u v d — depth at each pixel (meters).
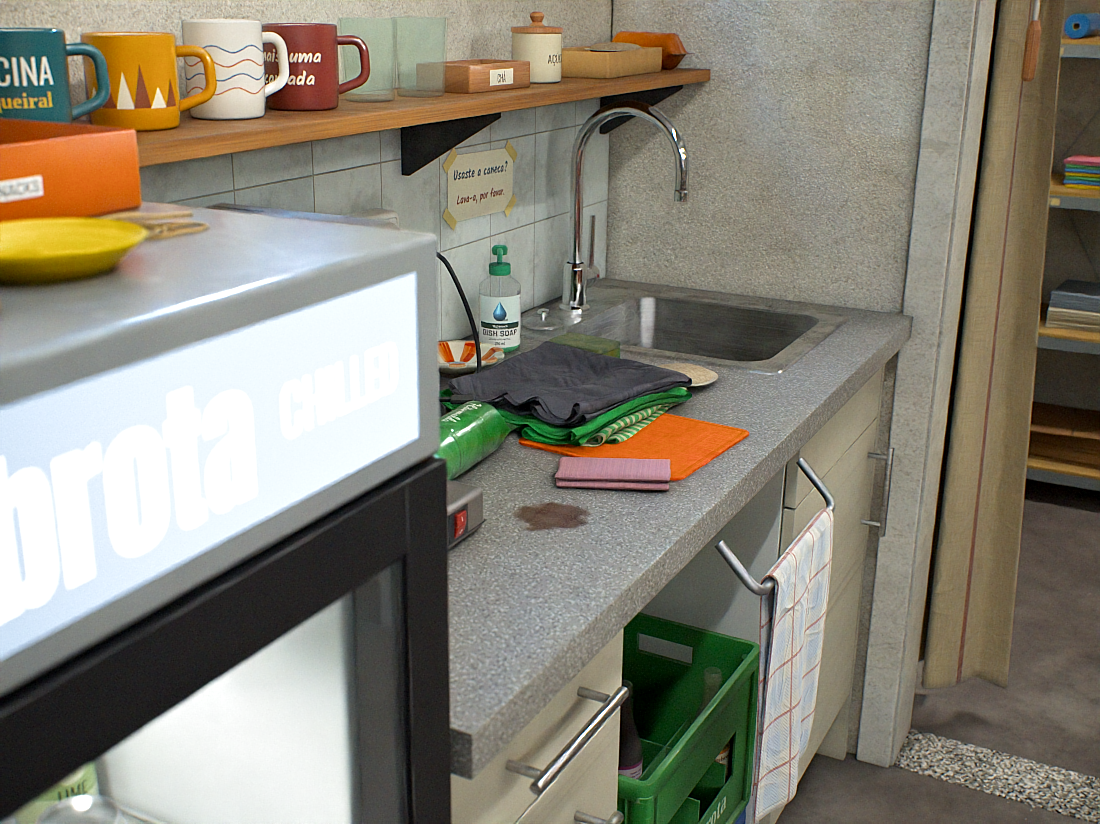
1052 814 2.321
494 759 1.077
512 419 1.584
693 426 1.608
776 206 2.266
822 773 2.436
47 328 0.576
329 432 0.739
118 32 1.217
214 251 0.748
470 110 1.552
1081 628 3.006
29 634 0.562
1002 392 2.469
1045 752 2.512
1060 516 3.653
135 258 0.727
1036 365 4.012
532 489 1.410
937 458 2.351
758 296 2.328
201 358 0.633
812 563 1.544
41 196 0.808
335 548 0.757
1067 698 2.706
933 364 2.197
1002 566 2.549
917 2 2.061
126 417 0.594
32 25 1.212
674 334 2.304
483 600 1.152
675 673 1.892
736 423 1.633
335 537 0.756
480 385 1.679
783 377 1.831
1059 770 2.448
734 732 1.781
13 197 0.789
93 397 0.574
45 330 0.573
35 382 0.544
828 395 1.751
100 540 0.591
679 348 2.305
